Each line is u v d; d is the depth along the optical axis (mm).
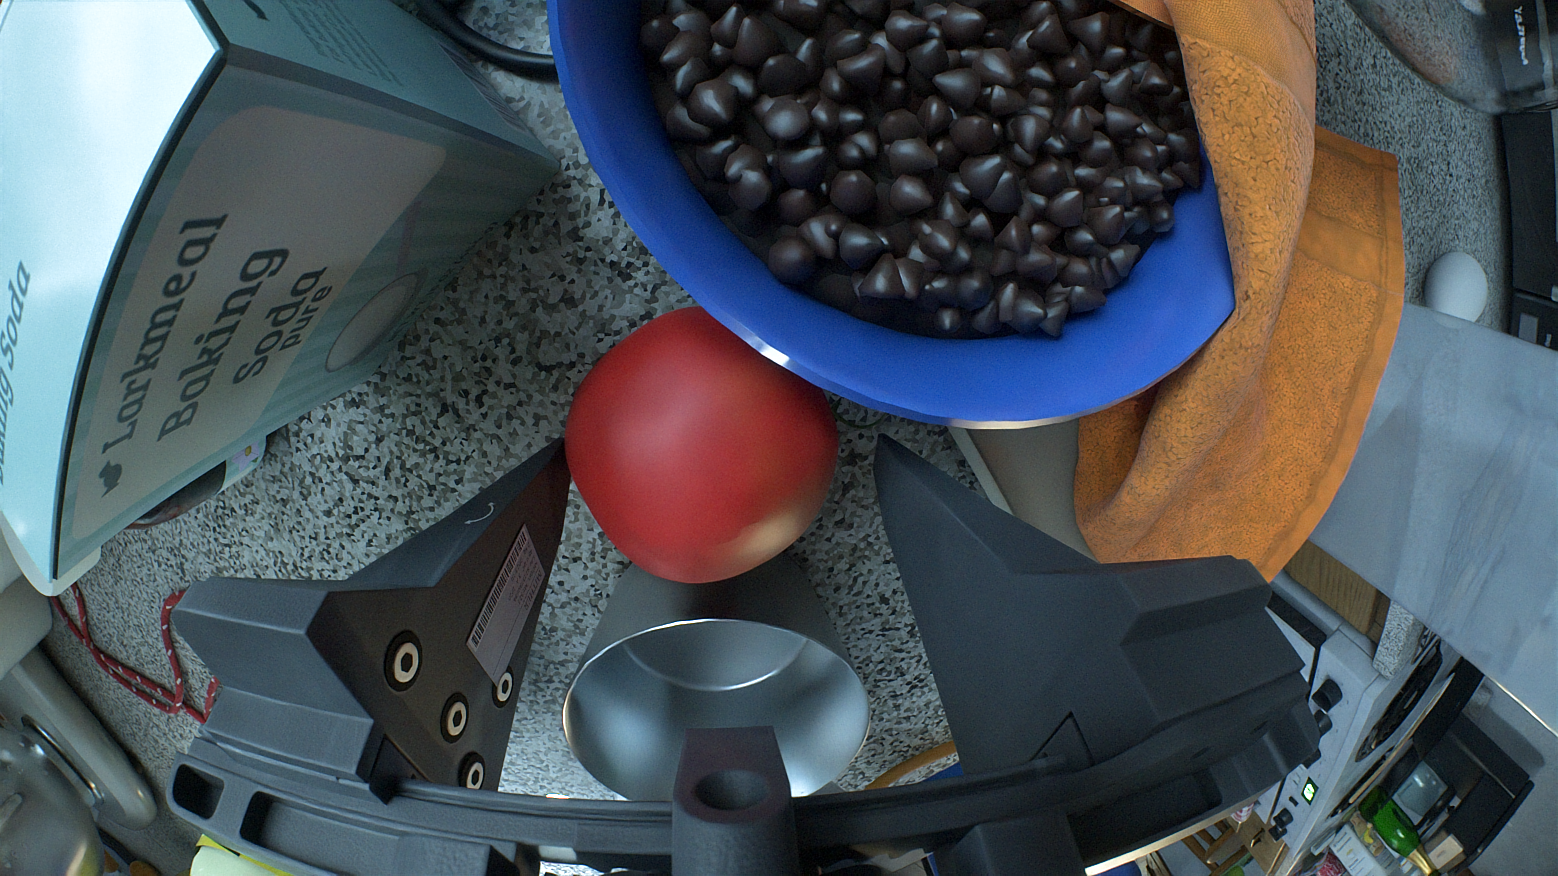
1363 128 139
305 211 54
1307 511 143
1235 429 147
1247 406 144
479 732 79
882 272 98
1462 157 142
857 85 85
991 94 85
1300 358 138
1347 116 137
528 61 115
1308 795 555
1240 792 51
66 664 175
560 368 151
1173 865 1775
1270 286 78
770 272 104
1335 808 537
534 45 118
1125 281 111
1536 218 121
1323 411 132
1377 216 110
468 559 79
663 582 144
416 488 160
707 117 86
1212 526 173
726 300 83
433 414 152
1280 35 59
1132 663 52
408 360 145
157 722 195
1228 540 172
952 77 83
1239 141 72
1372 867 510
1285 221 72
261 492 153
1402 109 134
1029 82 90
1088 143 92
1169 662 51
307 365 94
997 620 80
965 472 177
